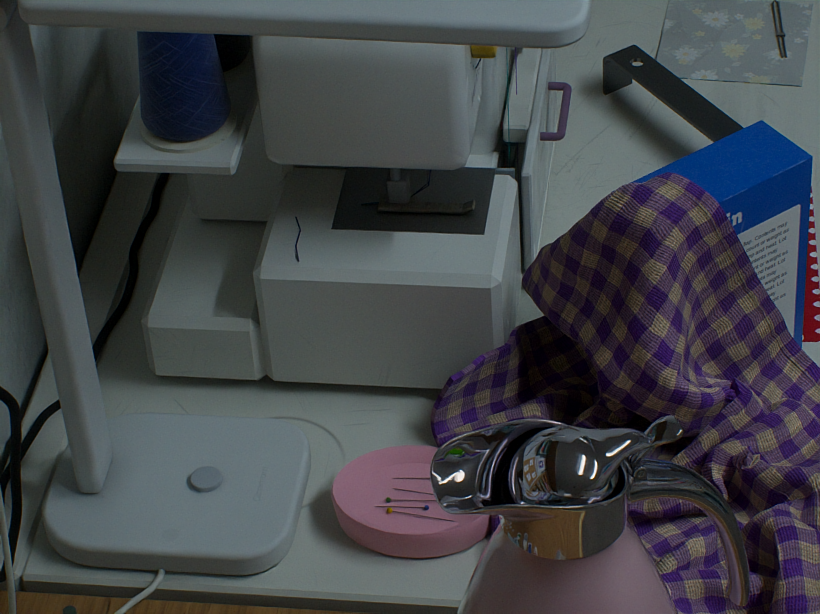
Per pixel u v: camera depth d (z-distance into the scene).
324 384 1.550
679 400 1.422
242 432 1.489
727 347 1.471
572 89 1.790
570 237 1.441
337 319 1.496
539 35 1.172
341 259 1.482
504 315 1.492
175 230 1.592
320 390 1.546
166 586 1.422
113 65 1.766
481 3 1.188
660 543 1.411
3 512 1.280
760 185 1.426
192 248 1.573
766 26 1.837
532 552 1.083
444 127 1.416
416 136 1.424
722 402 1.439
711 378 1.470
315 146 1.439
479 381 1.498
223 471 1.462
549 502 1.067
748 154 1.447
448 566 1.417
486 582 1.119
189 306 1.527
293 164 1.455
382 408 1.529
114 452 1.482
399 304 1.480
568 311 1.464
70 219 1.671
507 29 1.174
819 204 1.663
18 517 1.316
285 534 1.419
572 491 1.065
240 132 1.458
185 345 1.529
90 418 1.419
